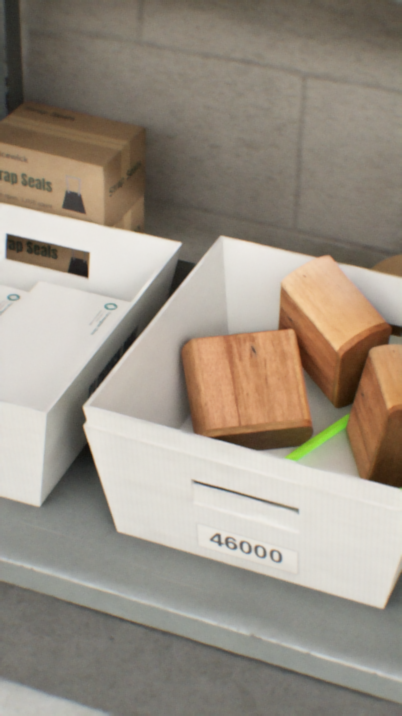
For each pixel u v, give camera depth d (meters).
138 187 1.869
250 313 1.711
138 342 1.533
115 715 1.626
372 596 1.463
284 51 1.874
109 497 1.516
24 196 1.833
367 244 1.965
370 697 1.654
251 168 1.972
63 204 1.817
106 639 1.712
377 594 1.458
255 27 1.872
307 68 1.874
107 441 1.462
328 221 1.969
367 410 1.550
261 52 1.886
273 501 1.429
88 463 1.627
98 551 1.521
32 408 1.480
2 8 1.832
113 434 1.453
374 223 1.947
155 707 1.636
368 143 1.894
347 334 1.546
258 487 1.424
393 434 1.498
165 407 1.601
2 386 1.606
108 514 1.564
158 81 1.958
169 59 1.937
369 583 1.452
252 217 2.008
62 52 1.989
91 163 1.775
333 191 1.945
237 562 1.506
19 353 1.652
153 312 1.714
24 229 1.778
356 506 1.391
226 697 1.649
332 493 1.392
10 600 1.756
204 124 1.965
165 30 1.918
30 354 1.651
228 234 2.035
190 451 1.433
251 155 1.962
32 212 1.766
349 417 1.604
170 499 1.482
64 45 1.982
